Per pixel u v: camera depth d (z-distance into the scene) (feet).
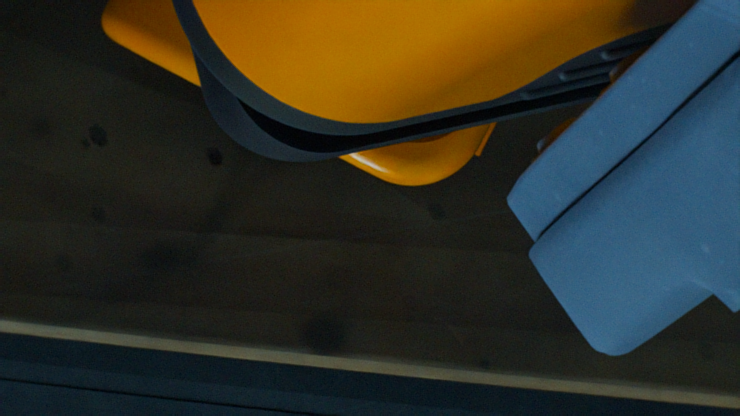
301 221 1.174
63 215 1.180
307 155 0.461
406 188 1.171
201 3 0.411
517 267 1.169
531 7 0.334
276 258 1.175
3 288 1.182
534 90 0.437
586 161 0.321
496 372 1.171
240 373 4.134
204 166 1.176
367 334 1.173
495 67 0.383
